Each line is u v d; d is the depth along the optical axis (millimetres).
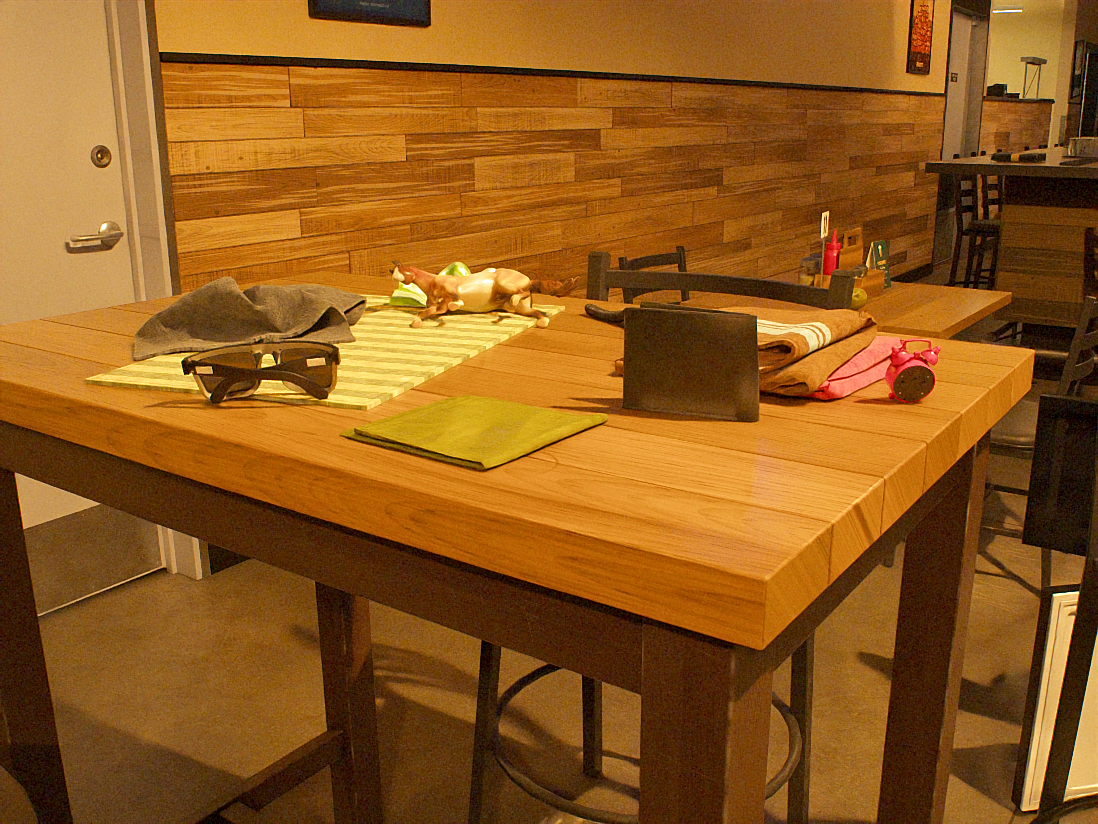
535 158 4036
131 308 1405
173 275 2803
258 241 3019
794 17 5785
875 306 3006
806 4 5890
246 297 1129
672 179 4917
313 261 3203
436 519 705
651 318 868
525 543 663
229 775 2115
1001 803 1998
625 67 4468
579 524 645
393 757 2176
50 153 2596
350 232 3308
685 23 4823
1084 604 1424
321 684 2461
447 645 2642
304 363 900
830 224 6662
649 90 4637
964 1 8379
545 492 701
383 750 2201
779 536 623
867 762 2139
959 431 880
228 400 937
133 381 991
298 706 2368
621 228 4619
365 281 1611
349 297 1238
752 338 838
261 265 3043
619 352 1112
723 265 5497
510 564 675
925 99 7892
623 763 2150
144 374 1018
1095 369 5067
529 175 4021
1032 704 1905
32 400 994
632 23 4460
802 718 1770
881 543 878
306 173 3122
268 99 2966
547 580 659
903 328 2707
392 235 3463
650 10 4561
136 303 1443
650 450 786
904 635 1174
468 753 2189
